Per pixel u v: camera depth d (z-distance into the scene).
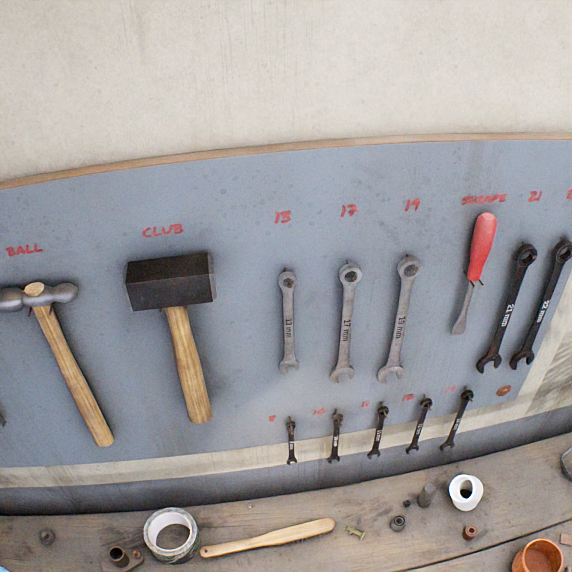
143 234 0.579
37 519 0.971
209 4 0.445
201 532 0.966
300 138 0.554
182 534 0.962
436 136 0.564
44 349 0.672
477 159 0.579
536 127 0.581
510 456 1.064
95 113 0.498
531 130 0.583
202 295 0.588
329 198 0.587
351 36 0.486
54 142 0.509
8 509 0.997
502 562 0.873
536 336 0.822
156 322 0.670
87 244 0.576
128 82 0.483
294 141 0.556
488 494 0.997
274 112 0.530
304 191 0.576
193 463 0.942
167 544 0.944
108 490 0.974
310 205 0.590
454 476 1.040
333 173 0.566
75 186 0.526
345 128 0.554
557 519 0.928
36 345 0.665
